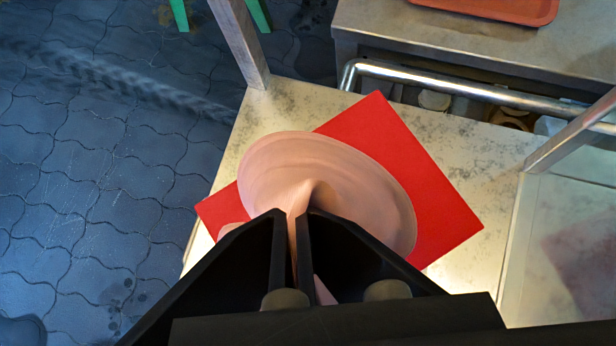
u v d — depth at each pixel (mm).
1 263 1415
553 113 610
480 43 654
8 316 1366
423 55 688
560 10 656
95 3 1656
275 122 587
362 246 79
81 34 1625
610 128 318
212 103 1496
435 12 676
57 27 1644
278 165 144
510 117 1174
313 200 110
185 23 1542
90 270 1381
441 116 567
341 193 112
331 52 1505
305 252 70
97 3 1656
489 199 533
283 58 1516
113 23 1624
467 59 664
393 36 672
